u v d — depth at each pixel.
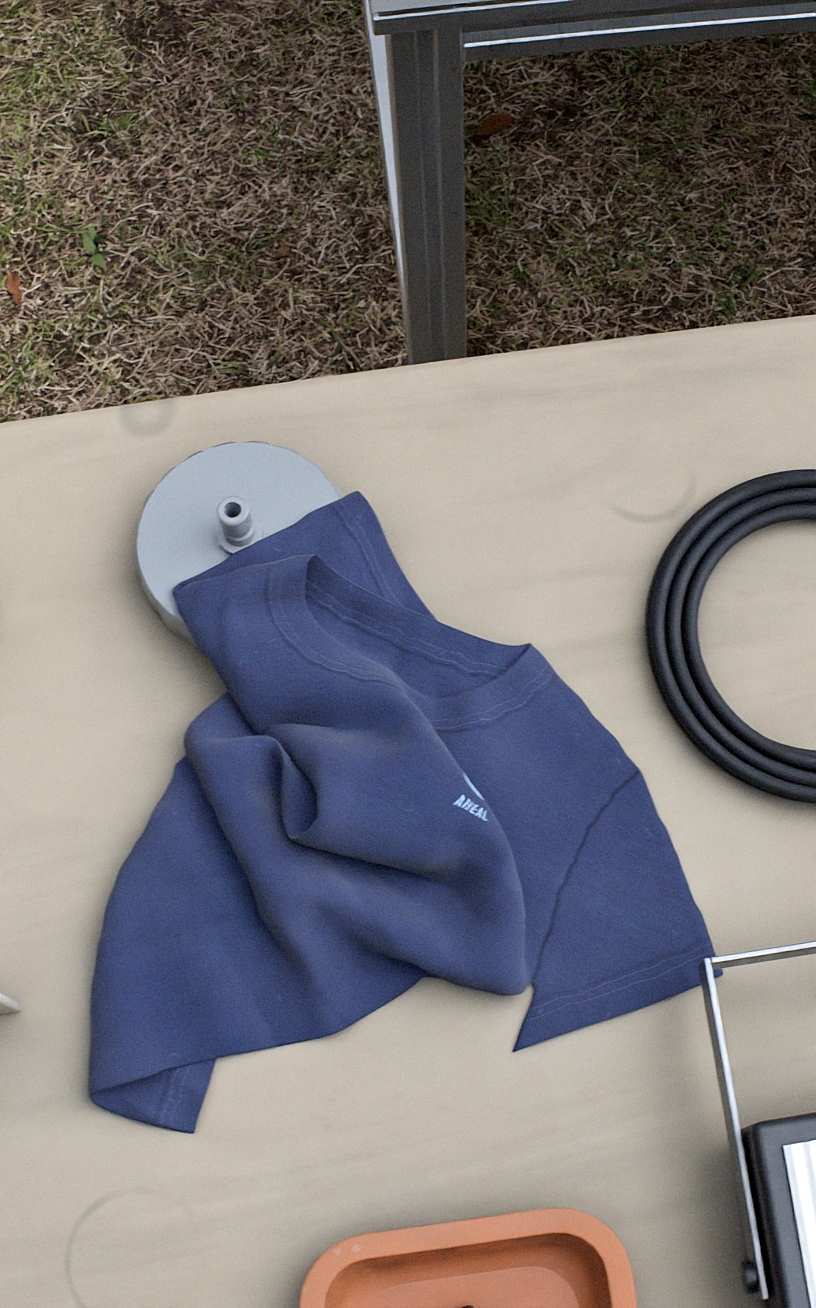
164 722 0.838
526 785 0.811
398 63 1.089
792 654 0.837
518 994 0.775
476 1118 0.766
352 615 0.832
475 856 0.781
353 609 0.831
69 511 0.880
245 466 0.856
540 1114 0.766
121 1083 0.758
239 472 0.855
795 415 0.883
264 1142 0.766
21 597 0.864
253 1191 0.759
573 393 0.892
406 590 0.851
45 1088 0.778
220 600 0.814
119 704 0.842
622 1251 0.720
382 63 1.608
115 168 1.842
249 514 0.816
